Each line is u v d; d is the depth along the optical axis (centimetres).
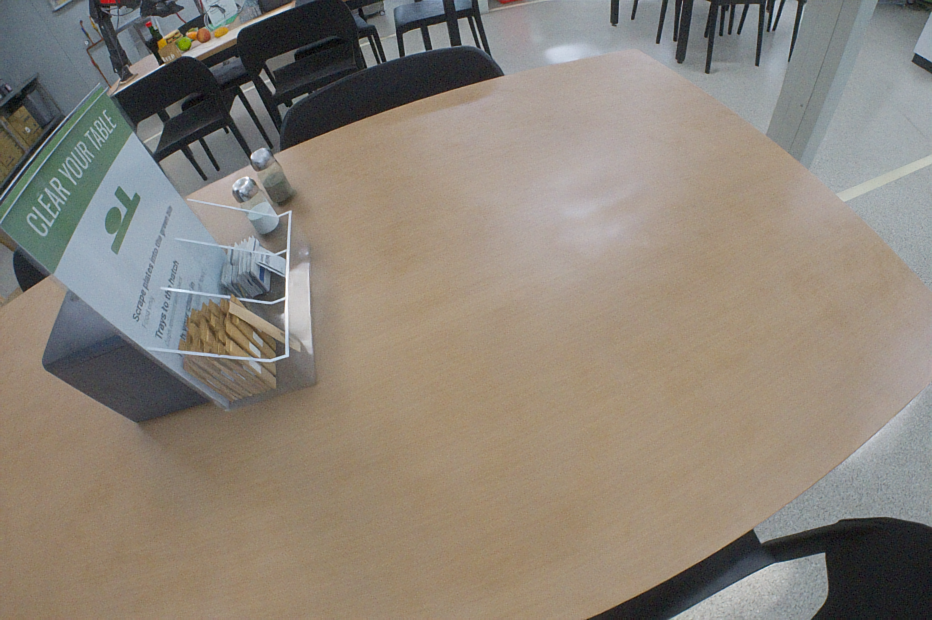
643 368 37.7
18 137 327.0
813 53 78.3
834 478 86.5
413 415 38.3
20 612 27.7
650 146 56.3
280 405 40.6
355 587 29.9
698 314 40.0
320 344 44.3
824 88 80.3
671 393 35.9
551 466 34.0
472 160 59.0
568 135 59.9
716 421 33.7
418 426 37.6
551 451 34.7
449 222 52.1
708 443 32.8
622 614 46.8
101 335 29.8
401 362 41.7
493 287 45.4
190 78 132.8
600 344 39.8
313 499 34.7
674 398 35.6
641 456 33.2
